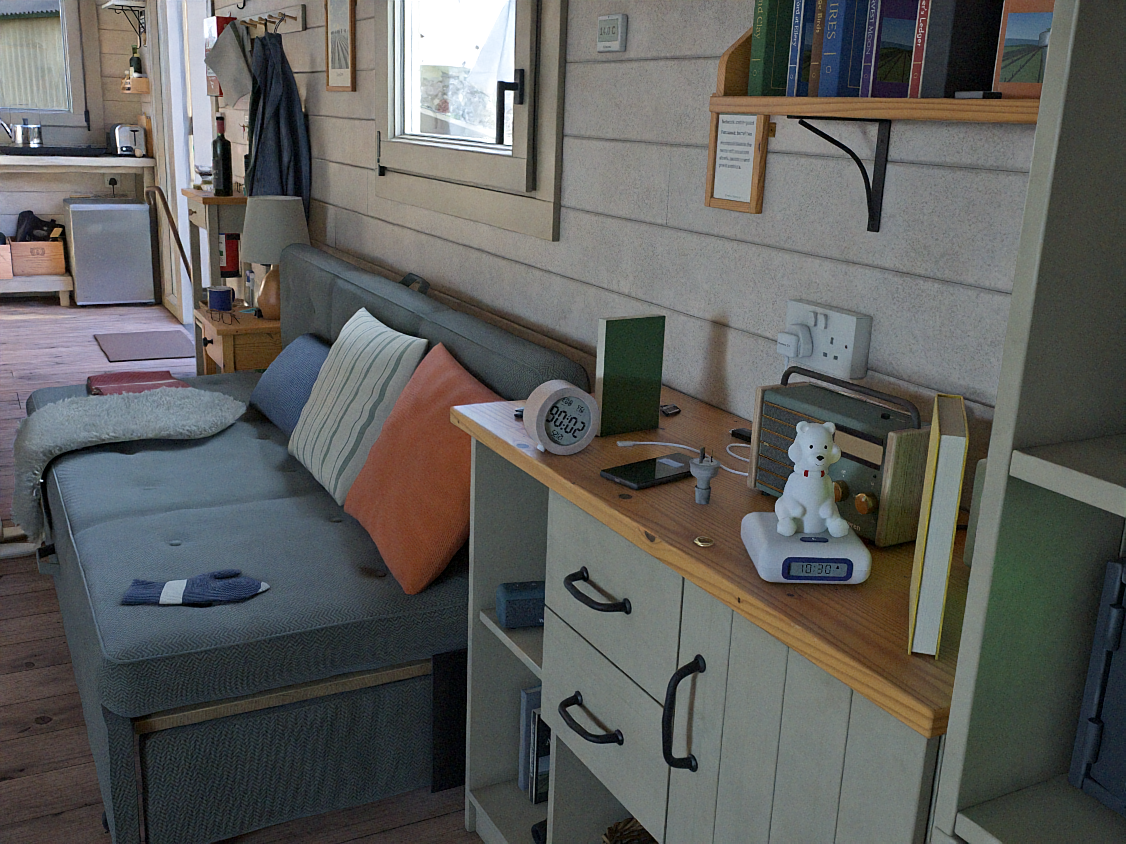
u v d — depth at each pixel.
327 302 3.060
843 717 1.059
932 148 1.423
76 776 2.161
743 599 1.159
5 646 2.653
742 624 1.189
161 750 1.813
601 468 1.543
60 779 2.150
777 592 1.161
